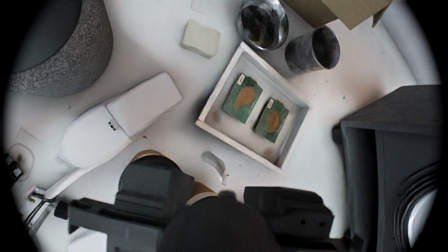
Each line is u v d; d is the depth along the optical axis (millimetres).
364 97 480
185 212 85
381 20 496
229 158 334
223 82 291
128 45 257
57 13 127
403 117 287
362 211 421
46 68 130
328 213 105
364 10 263
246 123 337
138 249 101
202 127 284
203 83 304
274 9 327
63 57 135
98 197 257
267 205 133
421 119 257
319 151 423
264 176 367
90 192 252
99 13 147
